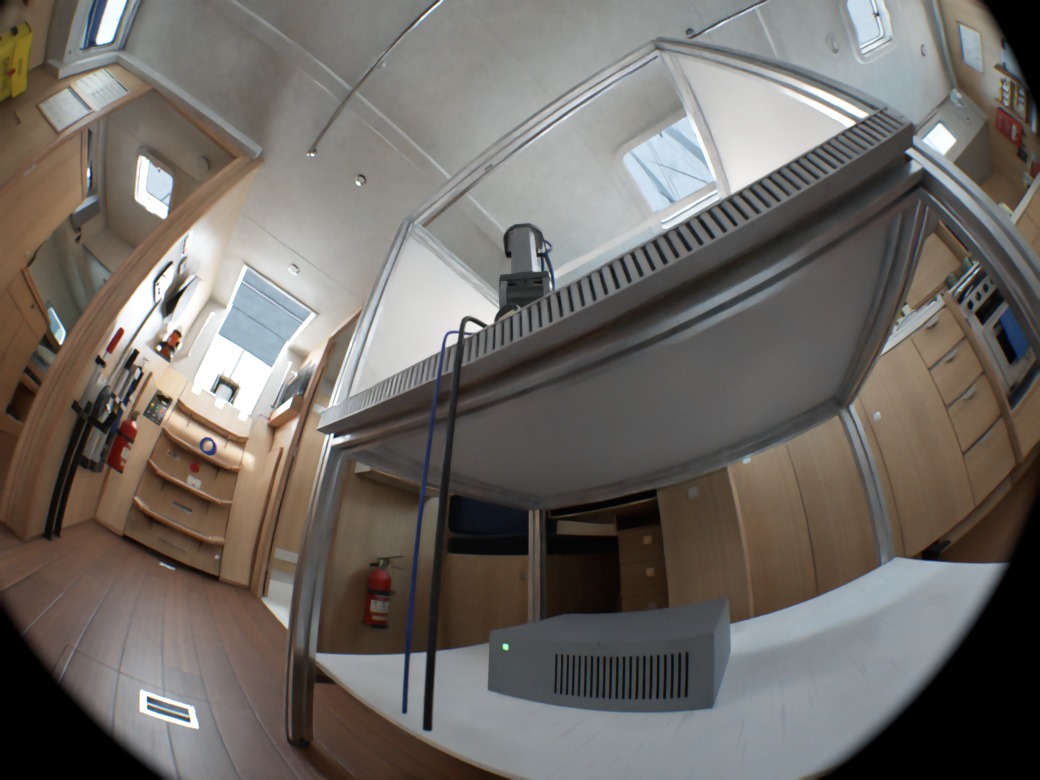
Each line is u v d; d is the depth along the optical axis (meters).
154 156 1.162
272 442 2.086
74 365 0.424
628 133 1.294
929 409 0.399
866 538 0.401
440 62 1.119
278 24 0.884
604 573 1.246
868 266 0.256
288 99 1.169
